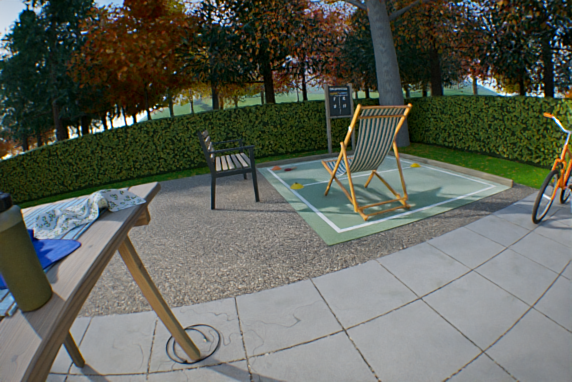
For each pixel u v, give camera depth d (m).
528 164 3.411
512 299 0.975
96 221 0.511
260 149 5.847
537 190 2.295
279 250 1.839
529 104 3.146
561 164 1.427
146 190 0.760
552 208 1.794
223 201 3.066
